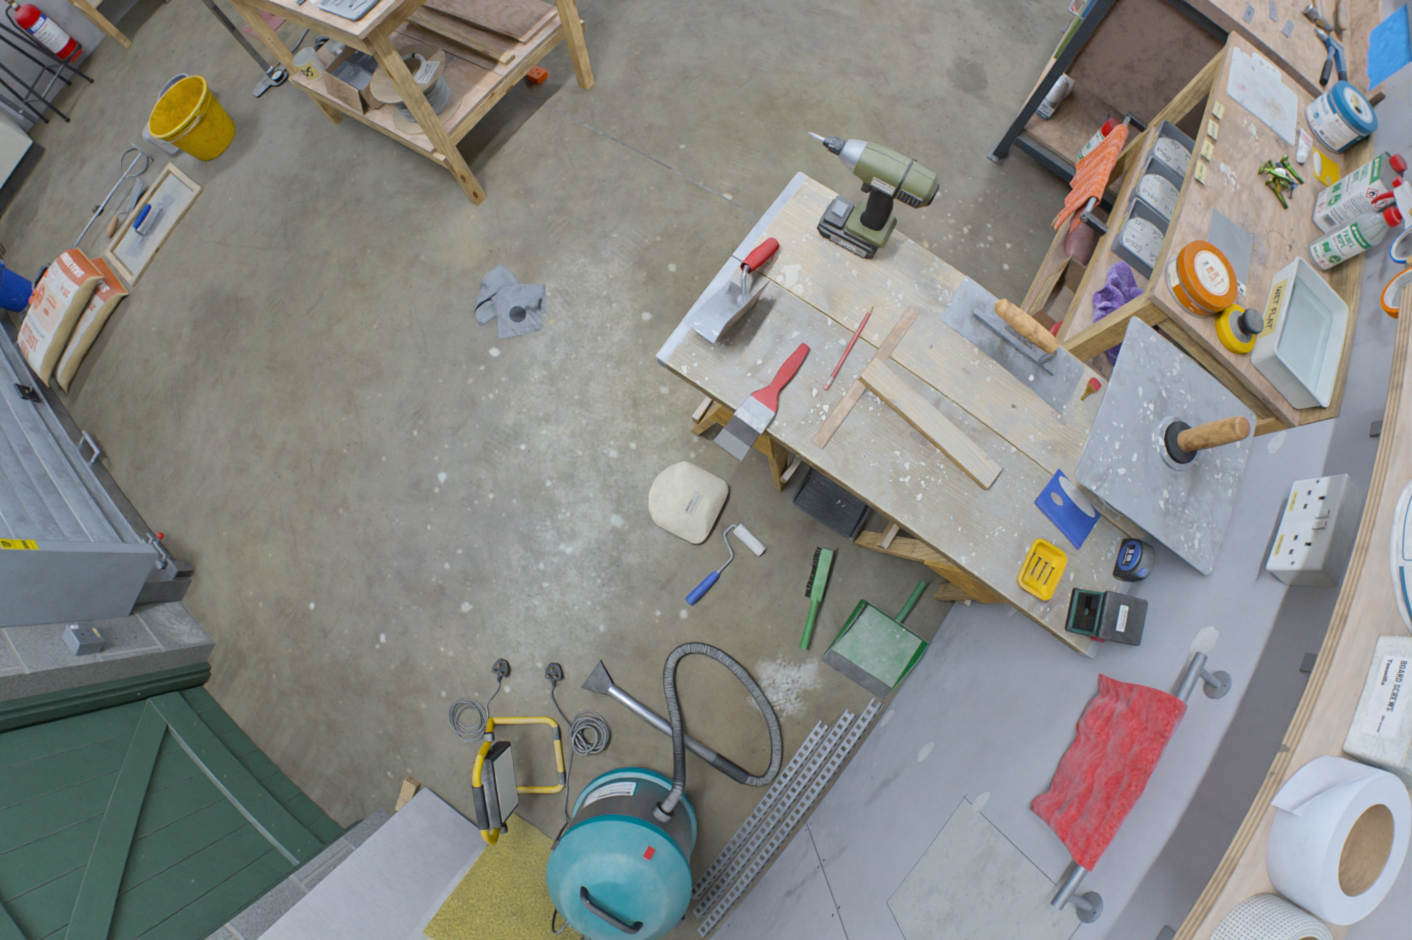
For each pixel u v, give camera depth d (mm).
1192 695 608
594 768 1486
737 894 1407
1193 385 729
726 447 859
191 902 877
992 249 1716
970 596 1215
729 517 1591
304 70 1454
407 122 1465
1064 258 1532
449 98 1463
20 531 1074
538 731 1502
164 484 1610
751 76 1822
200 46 1942
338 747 1485
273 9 1048
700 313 867
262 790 1315
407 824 1287
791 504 1595
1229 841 432
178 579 1502
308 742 1485
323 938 862
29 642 923
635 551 1578
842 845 1192
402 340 1676
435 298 1696
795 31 1860
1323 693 301
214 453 1625
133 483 1611
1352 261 702
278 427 1637
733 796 1473
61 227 1801
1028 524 851
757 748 1494
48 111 1940
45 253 1782
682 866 1101
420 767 1481
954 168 1764
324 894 953
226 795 1213
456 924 1042
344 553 1576
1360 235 642
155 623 1363
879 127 1787
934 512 855
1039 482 861
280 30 1929
